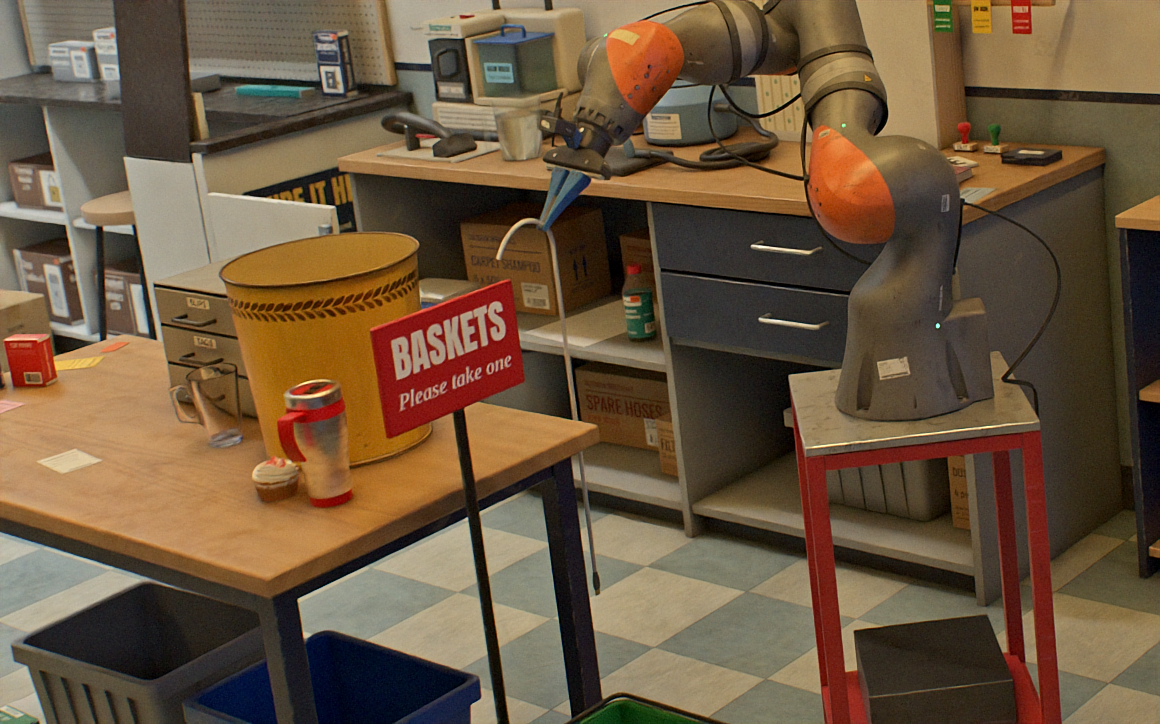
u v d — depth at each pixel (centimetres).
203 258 542.4
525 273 513.4
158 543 285.9
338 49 578.3
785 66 346.4
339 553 278.9
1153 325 417.9
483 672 411.8
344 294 300.8
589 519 329.3
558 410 525.7
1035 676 387.2
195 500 301.5
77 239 652.7
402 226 527.6
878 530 442.7
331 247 327.6
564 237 511.3
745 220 431.8
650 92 319.3
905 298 321.7
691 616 428.1
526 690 402.0
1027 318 422.5
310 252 326.9
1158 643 395.9
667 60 320.0
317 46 583.4
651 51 318.0
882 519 448.6
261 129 542.0
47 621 459.8
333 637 345.9
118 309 651.2
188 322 335.2
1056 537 439.2
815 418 327.7
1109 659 391.2
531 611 438.5
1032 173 422.5
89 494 308.7
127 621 374.4
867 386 326.4
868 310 323.5
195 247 543.4
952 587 429.8
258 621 360.4
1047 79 445.1
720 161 455.8
